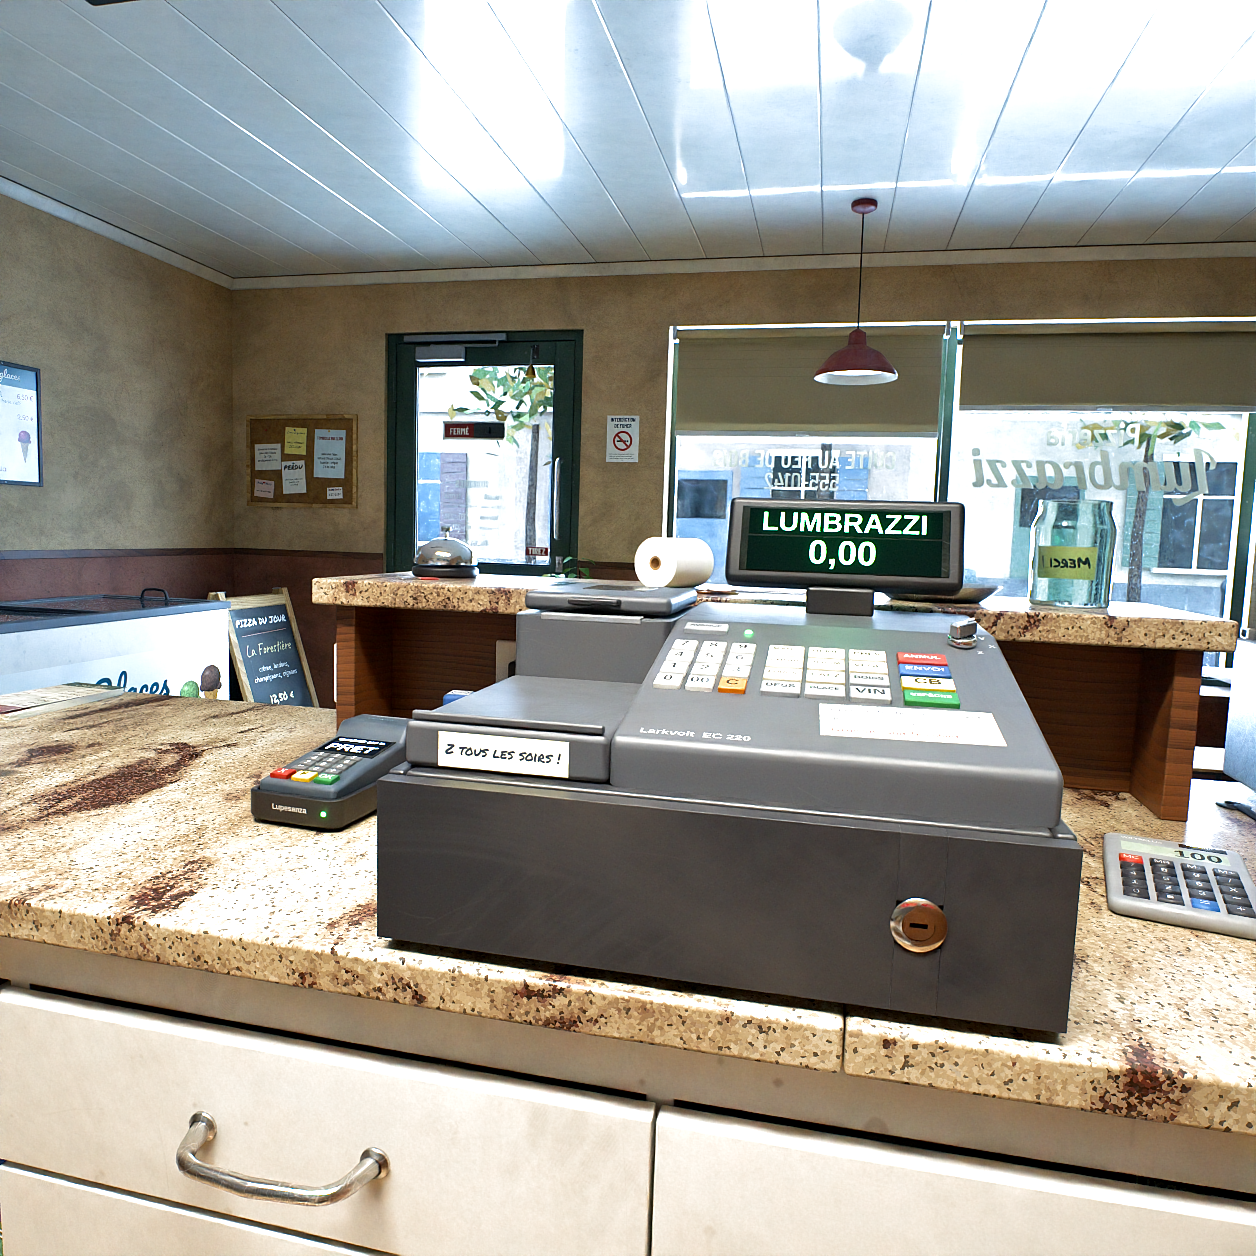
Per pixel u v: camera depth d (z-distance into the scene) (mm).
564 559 4158
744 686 584
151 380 3904
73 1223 620
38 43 2221
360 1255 568
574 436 4091
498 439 4186
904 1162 484
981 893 459
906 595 934
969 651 648
